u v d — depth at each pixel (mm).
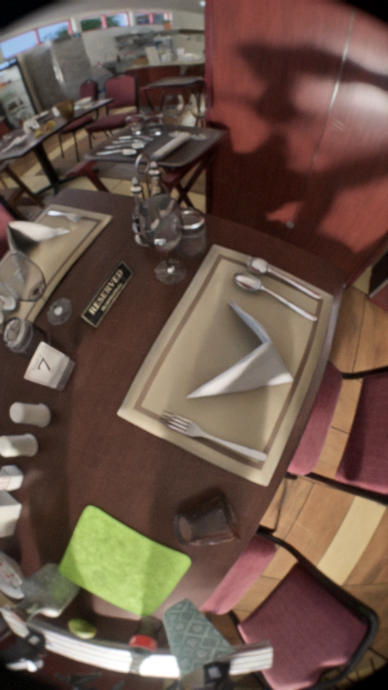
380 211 760
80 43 1162
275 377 401
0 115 1434
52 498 360
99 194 616
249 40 310
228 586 494
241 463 385
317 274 505
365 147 545
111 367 445
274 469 382
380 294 1177
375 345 1227
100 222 566
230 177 1022
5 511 305
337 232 1013
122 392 430
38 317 484
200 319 469
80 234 556
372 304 1314
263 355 333
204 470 385
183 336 459
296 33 216
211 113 701
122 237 548
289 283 492
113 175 1773
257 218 1207
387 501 358
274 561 870
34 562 299
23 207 1736
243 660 178
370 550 820
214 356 446
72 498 363
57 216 590
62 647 158
